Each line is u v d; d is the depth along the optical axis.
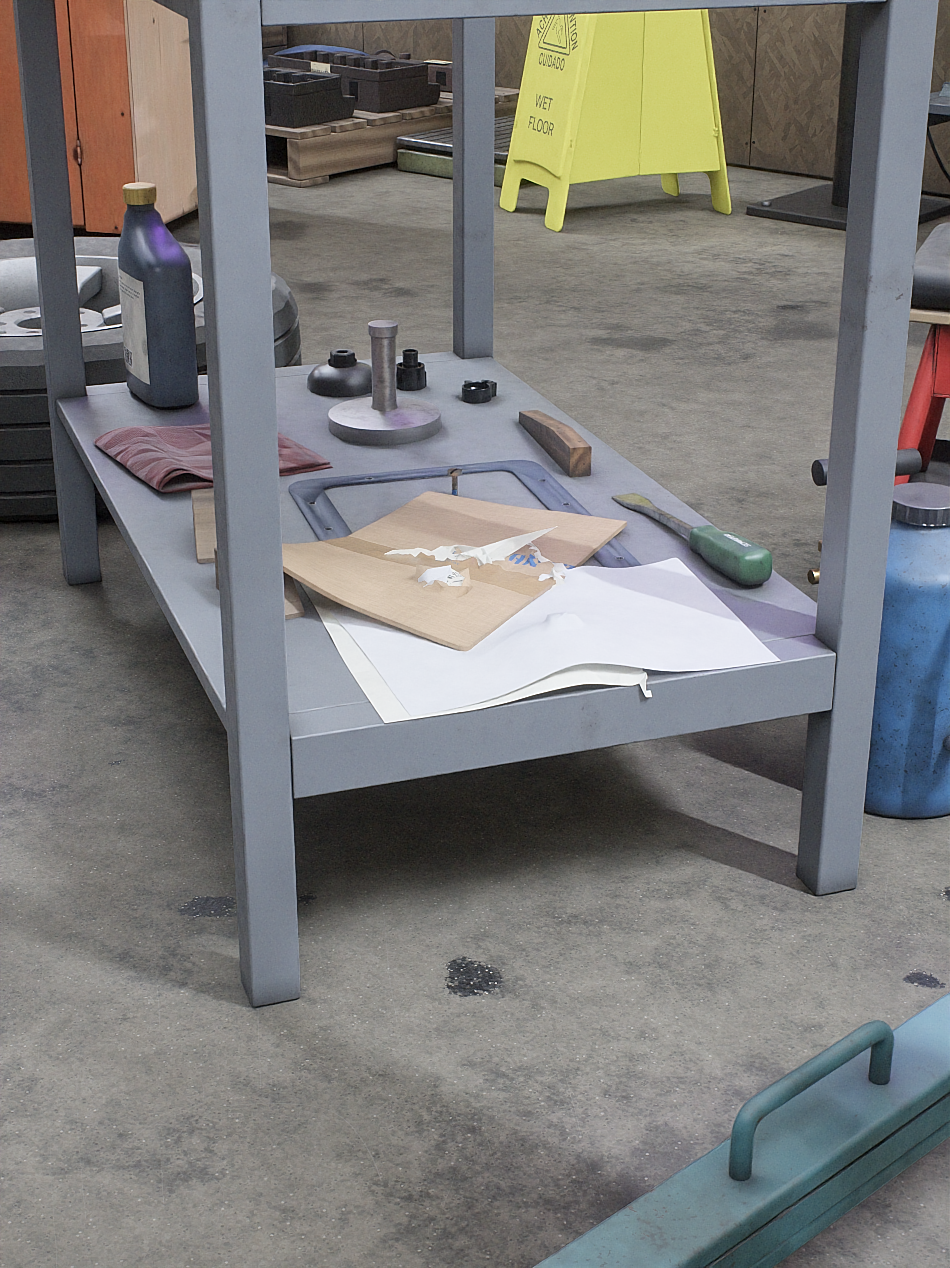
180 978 1.486
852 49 3.899
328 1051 1.401
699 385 2.923
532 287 3.477
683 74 3.904
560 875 1.625
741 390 2.900
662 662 1.475
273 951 1.435
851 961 1.508
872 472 1.451
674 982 1.482
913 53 1.331
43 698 1.935
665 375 2.971
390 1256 1.208
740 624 1.548
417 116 4.528
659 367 3.011
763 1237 1.007
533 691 1.427
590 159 3.881
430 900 1.589
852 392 1.430
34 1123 1.326
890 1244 1.218
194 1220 1.237
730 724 1.496
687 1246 0.970
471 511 1.779
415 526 1.743
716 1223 0.986
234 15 1.170
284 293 2.579
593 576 1.627
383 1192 1.262
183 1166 1.285
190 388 2.070
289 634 1.535
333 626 1.547
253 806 1.382
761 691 1.494
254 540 1.305
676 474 2.553
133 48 3.528
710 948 1.525
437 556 1.669
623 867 1.637
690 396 2.871
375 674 1.464
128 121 3.555
